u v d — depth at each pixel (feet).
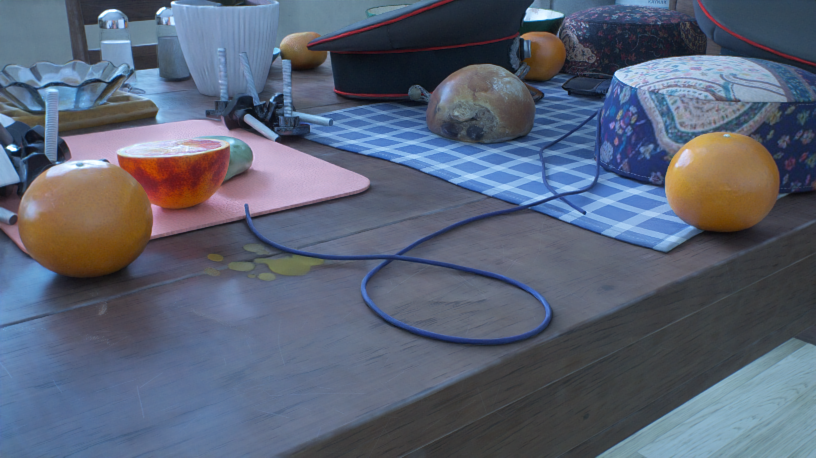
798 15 2.850
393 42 2.635
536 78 3.314
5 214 1.634
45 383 1.100
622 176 2.069
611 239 1.650
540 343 1.235
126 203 1.386
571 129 2.562
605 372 1.611
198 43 2.889
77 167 1.392
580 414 1.594
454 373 1.139
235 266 1.484
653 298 1.415
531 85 3.287
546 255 1.563
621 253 1.578
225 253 1.550
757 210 1.598
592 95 3.057
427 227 1.702
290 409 1.048
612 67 3.386
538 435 1.517
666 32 3.312
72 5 4.615
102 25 3.070
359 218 1.750
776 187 1.613
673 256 1.567
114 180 1.390
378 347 1.208
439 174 2.053
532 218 1.765
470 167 2.128
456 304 1.351
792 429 5.322
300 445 0.977
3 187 1.778
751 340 2.025
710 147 1.615
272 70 3.583
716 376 1.959
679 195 1.646
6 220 1.631
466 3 2.585
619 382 1.658
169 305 1.333
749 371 6.027
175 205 1.706
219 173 1.712
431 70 2.777
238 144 2.001
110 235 1.363
